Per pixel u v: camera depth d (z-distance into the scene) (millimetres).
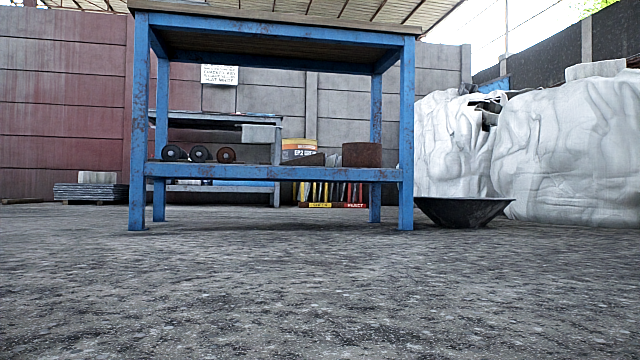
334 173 1574
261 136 3594
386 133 4704
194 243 1125
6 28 4024
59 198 3389
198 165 1483
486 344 405
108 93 4179
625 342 417
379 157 1732
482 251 1065
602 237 1482
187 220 1951
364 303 547
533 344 407
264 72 4474
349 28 1590
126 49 4188
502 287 655
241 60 1913
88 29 4159
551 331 447
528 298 588
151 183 3566
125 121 4165
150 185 3483
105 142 4158
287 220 2066
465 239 1340
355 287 638
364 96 4668
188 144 4304
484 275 750
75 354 364
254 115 3638
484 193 2900
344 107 4621
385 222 2044
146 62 1461
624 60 2382
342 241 1228
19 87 4032
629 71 2206
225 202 4354
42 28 4082
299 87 4543
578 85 2080
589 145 1956
